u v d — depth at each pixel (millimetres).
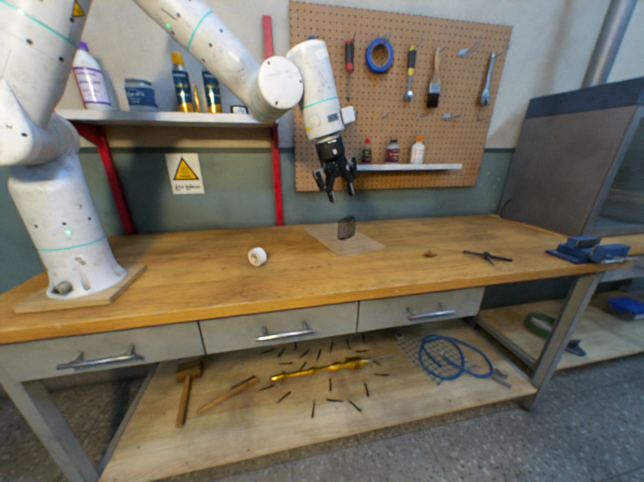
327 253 864
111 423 1114
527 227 1158
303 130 1040
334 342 1374
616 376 1347
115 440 916
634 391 1263
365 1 936
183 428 948
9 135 412
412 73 1016
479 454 1001
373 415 995
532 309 1660
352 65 987
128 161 973
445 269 747
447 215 1372
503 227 1158
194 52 536
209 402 1046
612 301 1602
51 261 549
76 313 545
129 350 571
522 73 1160
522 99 1208
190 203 1078
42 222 517
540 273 754
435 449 1017
